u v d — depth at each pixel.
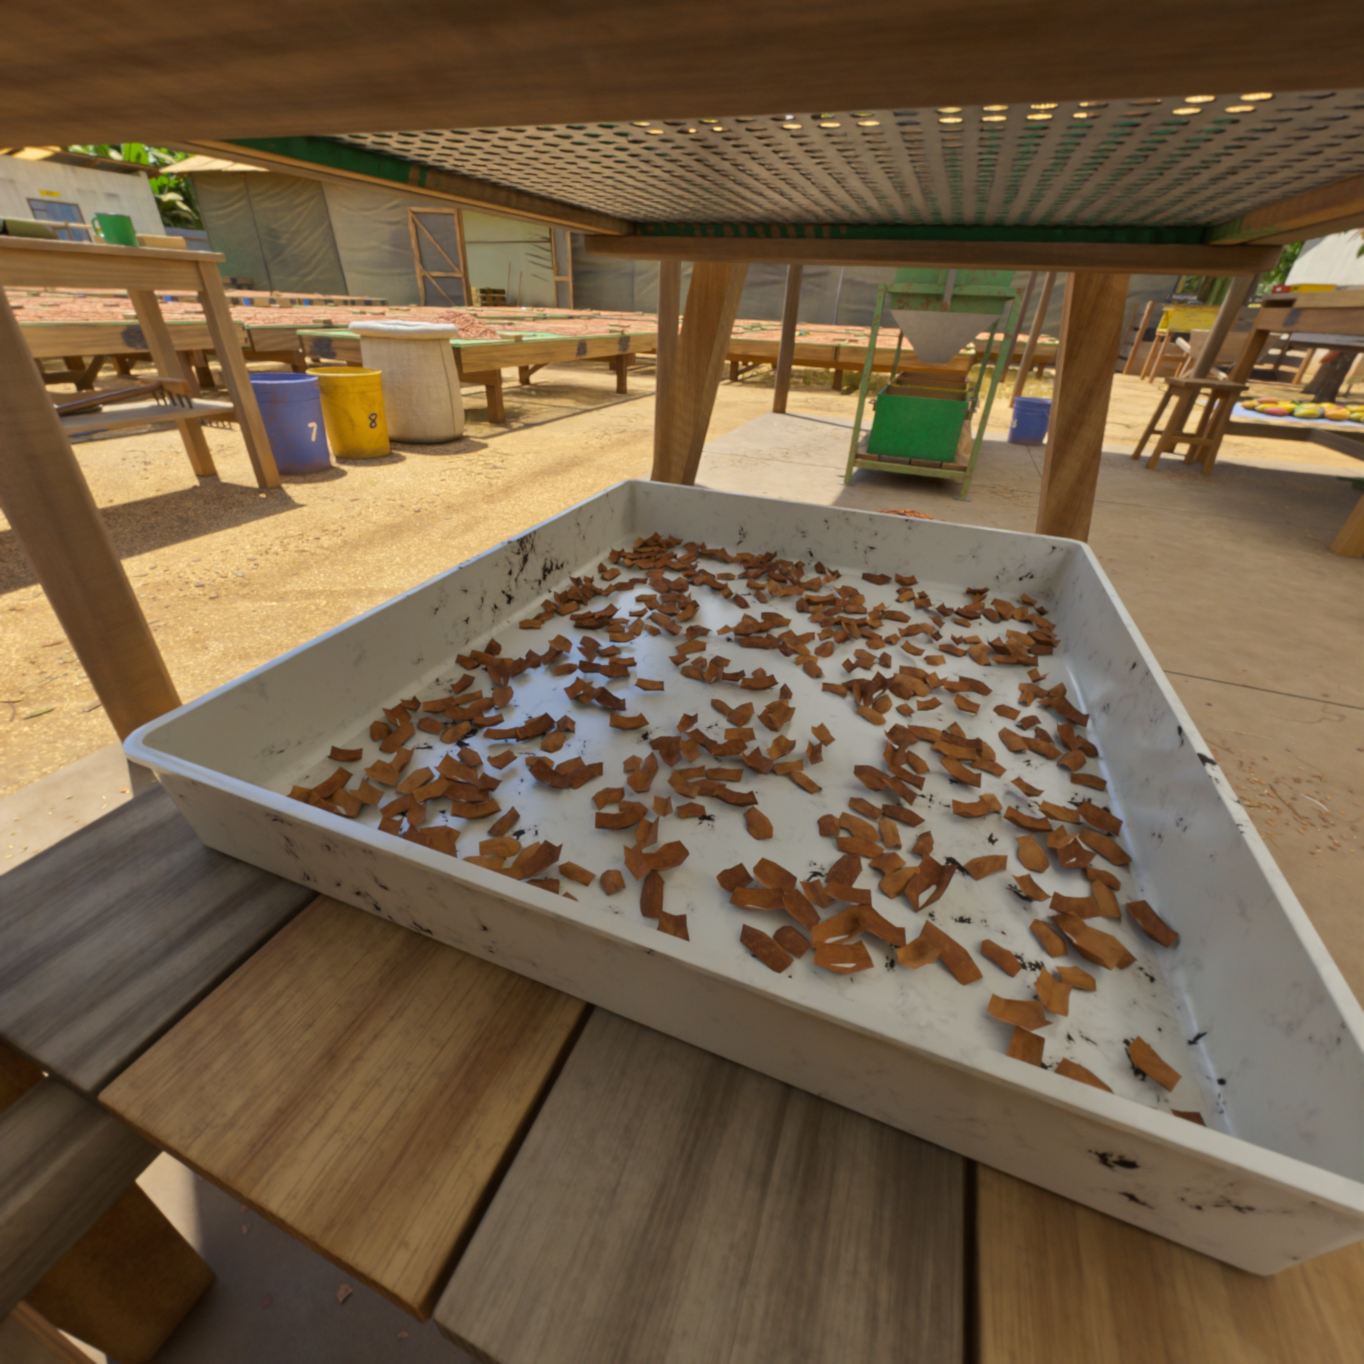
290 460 2.640
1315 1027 0.204
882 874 0.322
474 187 0.396
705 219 0.536
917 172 0.319
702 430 0.805
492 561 0.515
